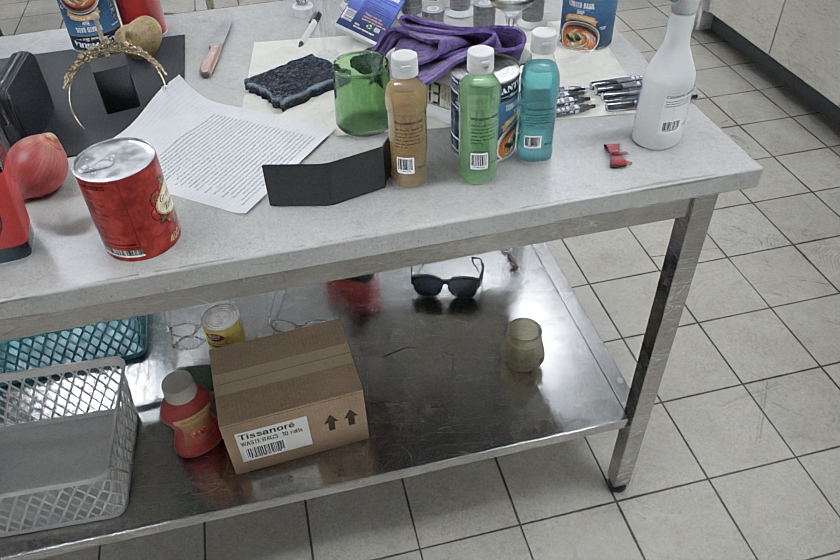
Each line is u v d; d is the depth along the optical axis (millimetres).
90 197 758
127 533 1181
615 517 1426
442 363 1422
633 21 3139
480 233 870
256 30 1267
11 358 1463
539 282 1584
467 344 1456
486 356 1431
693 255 1034
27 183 872
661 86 883
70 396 1391
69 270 806
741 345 1746
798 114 2524
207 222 862
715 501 1444
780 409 1603
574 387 1366
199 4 3450
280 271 838
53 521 1167
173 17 1324
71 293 789
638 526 1410
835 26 2285
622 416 1313
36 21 3372
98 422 1337
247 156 965
